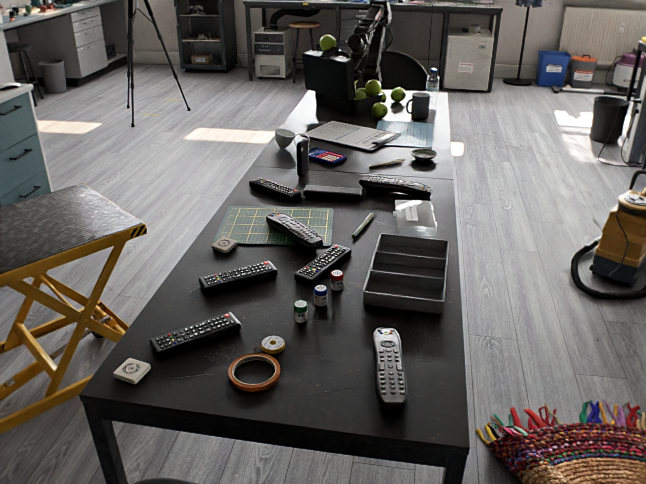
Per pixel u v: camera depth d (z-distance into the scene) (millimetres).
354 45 2407
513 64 6242
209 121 4850
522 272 2765
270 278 1338
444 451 918
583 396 2033
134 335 1151
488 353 2244
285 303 1251
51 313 2464
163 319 1199
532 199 3498
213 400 996
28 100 2986
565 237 3075
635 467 1746
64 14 5560
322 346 1125
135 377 1027
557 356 2225
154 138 4472
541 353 2242
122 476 1126
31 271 1599
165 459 1792
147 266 2807
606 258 2629
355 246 1471
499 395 2042
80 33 5762
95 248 1716
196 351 1110
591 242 2927
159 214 3306
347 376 1050
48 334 2336
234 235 1513
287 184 1815
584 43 5917
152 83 6024
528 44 6117
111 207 1908
